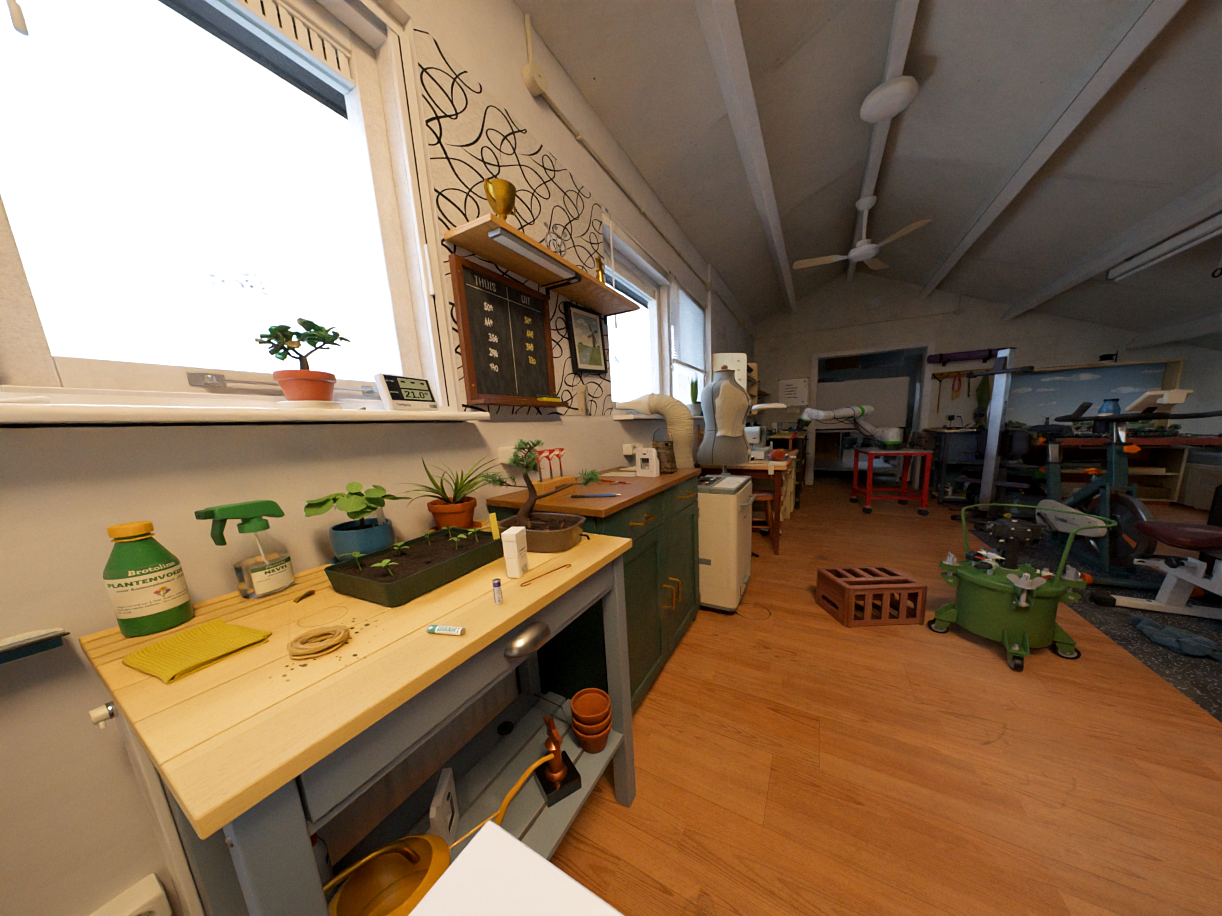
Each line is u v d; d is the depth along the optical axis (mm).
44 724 430
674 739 988
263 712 307
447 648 388
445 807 565
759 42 1407
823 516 3172
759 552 2363
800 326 4463
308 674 354
